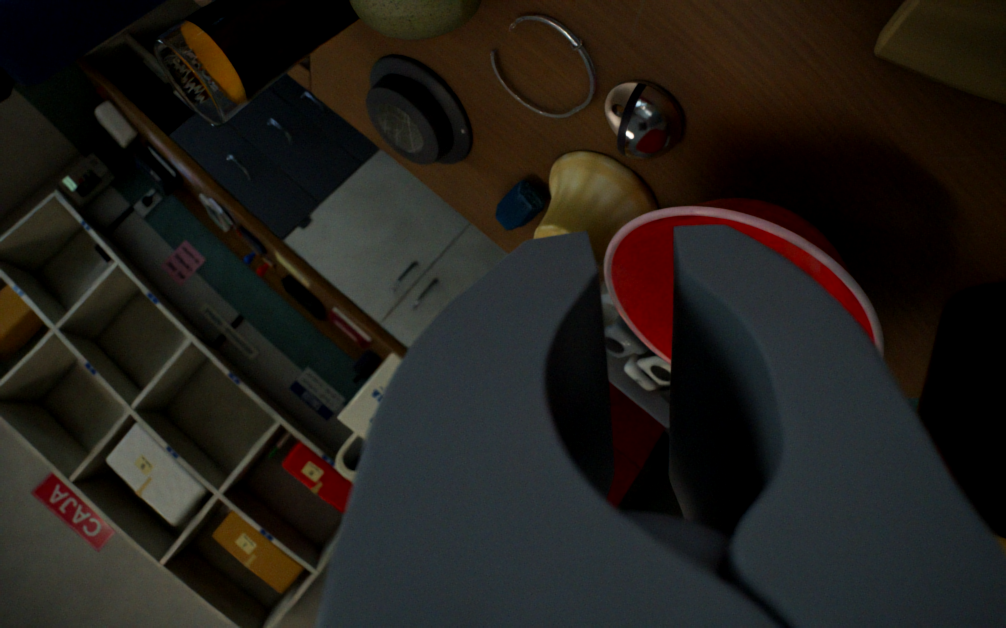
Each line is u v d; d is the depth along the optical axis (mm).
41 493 1387
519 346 70
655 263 267
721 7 170
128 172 1751
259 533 1369
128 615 1371
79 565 1368
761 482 55
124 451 1303
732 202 198
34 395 1407
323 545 1625
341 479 1489
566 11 220
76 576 1357
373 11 217
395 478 55
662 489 1878
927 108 144
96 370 1334
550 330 72
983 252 166
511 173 361
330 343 1827
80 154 1702
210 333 1711
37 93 1368
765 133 202
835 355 53
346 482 1493
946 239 173
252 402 1688
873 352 52
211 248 1784
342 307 1433
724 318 70
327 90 430
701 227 99
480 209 432
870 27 139
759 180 225
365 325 1434
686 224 243
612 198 285
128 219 1711
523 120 306
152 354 1621
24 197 1583
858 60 149
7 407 1272
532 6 229
